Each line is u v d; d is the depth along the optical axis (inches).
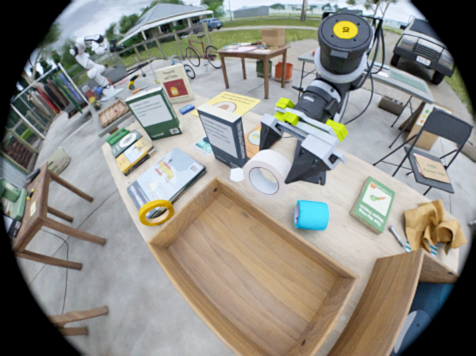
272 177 20.42
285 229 12.53
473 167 41.09
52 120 198.04
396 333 4.88
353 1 664.30
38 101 62.19
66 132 125.84
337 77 6.34
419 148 54.39
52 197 65.29
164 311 32.85
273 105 85.38
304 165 7.60
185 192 20.64
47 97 71.98
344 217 15.82
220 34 400.75
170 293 35.88
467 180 38.61
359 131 65.23
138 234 47.62
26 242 22.01
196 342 27.89
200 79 130.17
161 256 12.82
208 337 28.65
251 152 22.65
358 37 4.23
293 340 9.49
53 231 50.58
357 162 20.08
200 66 161.77
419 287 8.21
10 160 66.67
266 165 9.43
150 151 25.63
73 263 37.61
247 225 16.60
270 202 18.29
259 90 99.65
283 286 12.49
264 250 14.77
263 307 11.60
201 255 15.12
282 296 11.97
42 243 46.57
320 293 11.56
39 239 47.98
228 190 16.50
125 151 25.98
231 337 8.72
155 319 31.44
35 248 44.77
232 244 15.53
